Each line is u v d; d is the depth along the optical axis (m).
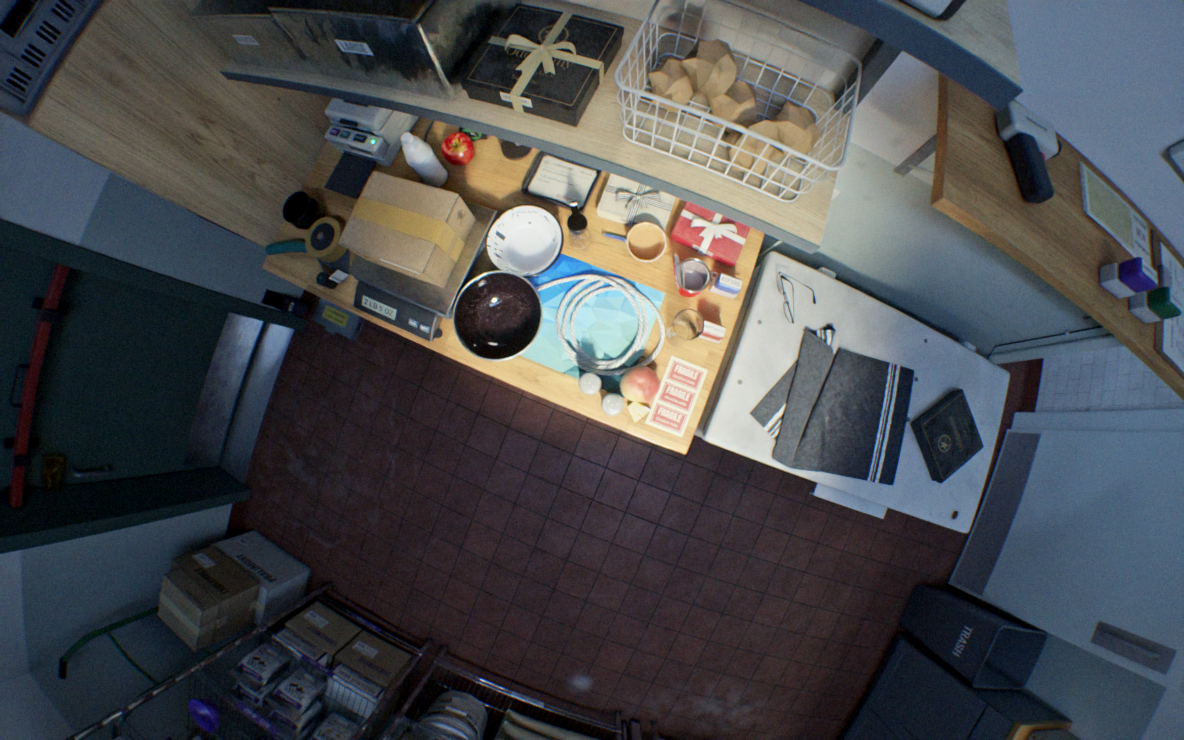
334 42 0.511
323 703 1.221
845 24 0.484
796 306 1.046
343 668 1.297
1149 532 0.795
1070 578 1.051
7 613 0.496
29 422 0.700
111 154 0.504
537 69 0.566
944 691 1.179
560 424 1.851
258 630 1.187
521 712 1.661
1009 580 1.348
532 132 0.596
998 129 0.411
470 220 0.938
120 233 0.846
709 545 1.772
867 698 1.604
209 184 0.777
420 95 0.610
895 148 0.666
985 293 0.916
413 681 1.680
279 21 0.474
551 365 0.980
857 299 1.047
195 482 1.548
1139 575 0.760
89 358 0.975
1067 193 0.405
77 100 0.389
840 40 0.515
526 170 1.047
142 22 0.436
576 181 1.033
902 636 1.639
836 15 0.236
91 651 0.815
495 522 1.795
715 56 0.468
